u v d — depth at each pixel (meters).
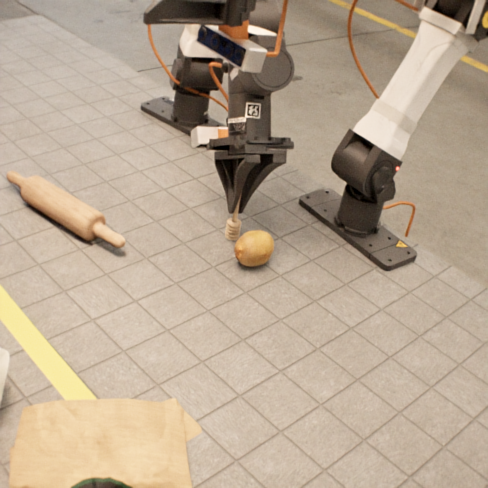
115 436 0.660
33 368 0.756
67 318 0.829
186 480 0.653
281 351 0.836
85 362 0.776
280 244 1.017
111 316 0.844
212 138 0.998
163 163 1.160
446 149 3.133
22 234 0.950
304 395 0.783
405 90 0.949
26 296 0.850
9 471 0.643
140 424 0.676
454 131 3.315
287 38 4.068
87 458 0.641
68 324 0.821
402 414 0.777
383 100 0.969
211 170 1.163
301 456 0.711
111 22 3.907
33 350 0.778
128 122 1.265
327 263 0.995
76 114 1.265
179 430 0.692
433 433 0.759
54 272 0.895
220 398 0.762
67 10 3.998
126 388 0.754
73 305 0.850
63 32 1.604
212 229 1.024
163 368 0.787
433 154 3.069
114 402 0.684
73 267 0.909
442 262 1.037
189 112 1.245
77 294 0.867
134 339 0.818
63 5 4.067
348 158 0.981
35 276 0.883
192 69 1.179
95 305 0.856
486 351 0.884
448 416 0.783
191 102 1.235
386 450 0.731
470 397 0.812
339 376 0.815
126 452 0.649
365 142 0.998
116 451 0.649
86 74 1.418
